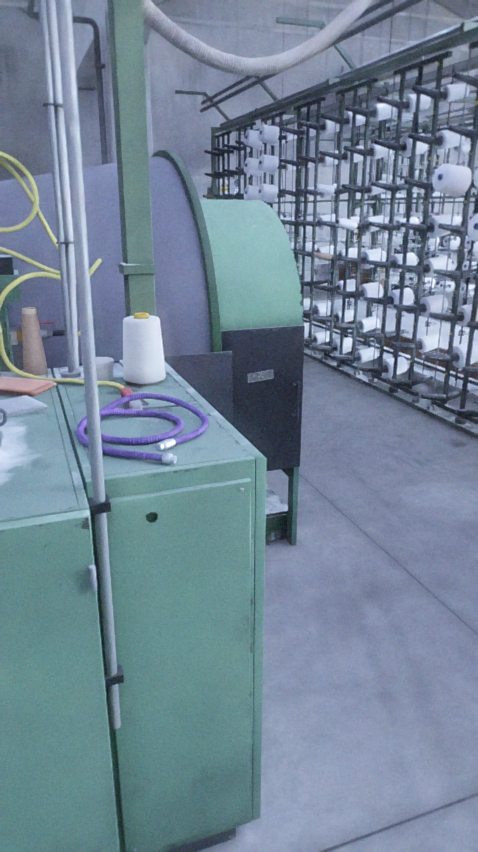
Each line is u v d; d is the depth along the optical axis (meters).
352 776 1.514
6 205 2.002
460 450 3.574
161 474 1.006
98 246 1.948
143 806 1.200
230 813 1.288
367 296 4.945
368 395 4.642
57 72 1.374
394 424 4.010
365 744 1.604
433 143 3.892
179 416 1.273
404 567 2.401
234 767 1.251
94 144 9.894
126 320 1.454
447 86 3.796
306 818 1.409
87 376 0.881
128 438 1.113
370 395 4.642
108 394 1.426
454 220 4.065
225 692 1.181
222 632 1.134
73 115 0.772
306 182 5.582
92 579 0.889
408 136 3.830
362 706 1.727
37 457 1.062
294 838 1.364
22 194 2.047
